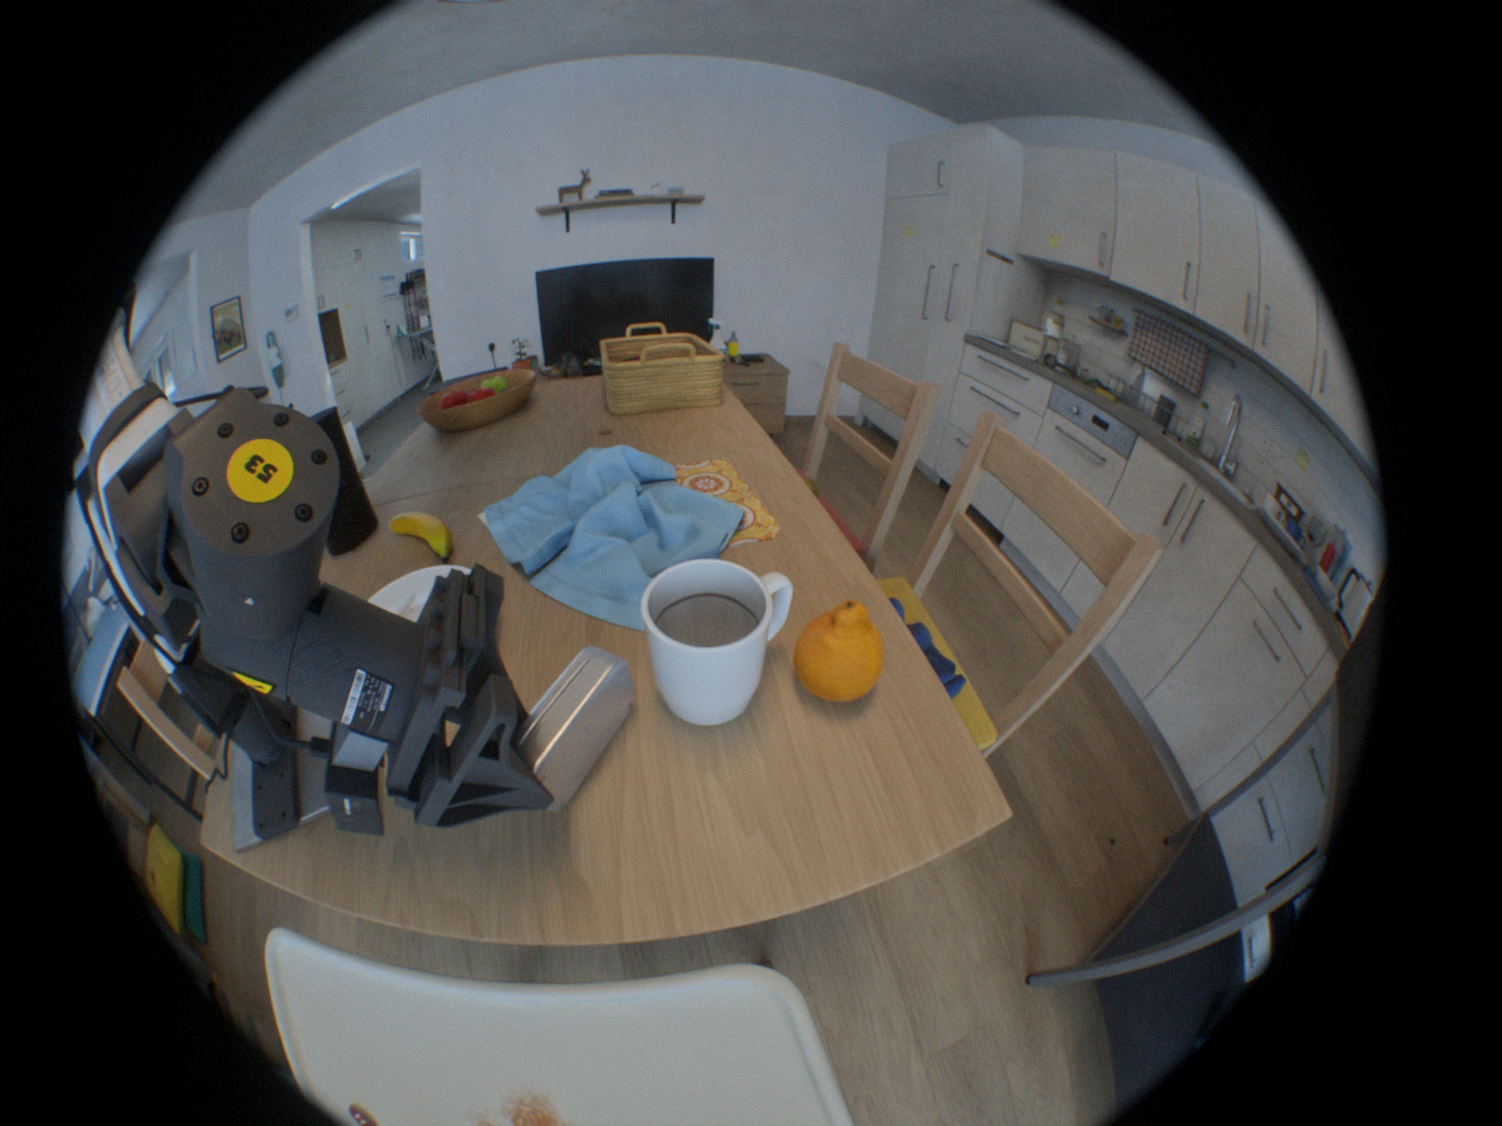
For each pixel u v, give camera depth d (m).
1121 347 1.125
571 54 0.744
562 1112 0.076
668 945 0.660
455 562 0.427
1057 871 0.688
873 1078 0.371
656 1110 0.091
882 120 1.331
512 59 0.620
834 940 0.666
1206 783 0.571
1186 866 0.387
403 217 2.719
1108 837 0.712
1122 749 0.926
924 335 1.917
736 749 0.283
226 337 0.813
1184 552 0.762
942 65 0.636
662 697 0.297
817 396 2.704
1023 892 0.672
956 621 1.407
